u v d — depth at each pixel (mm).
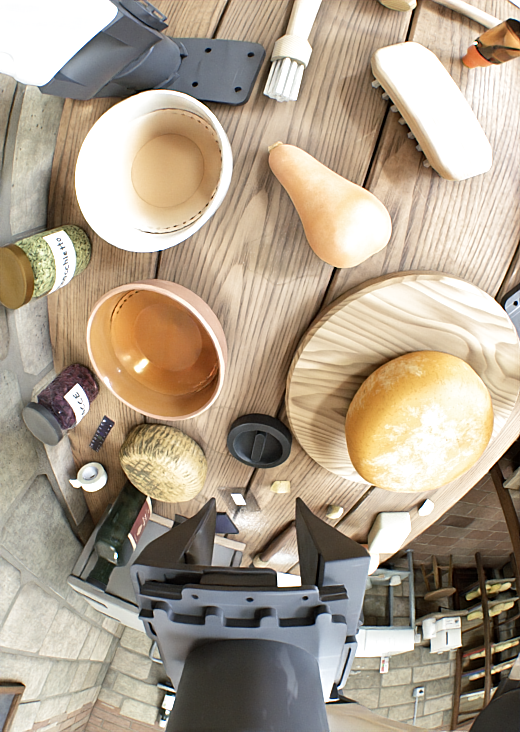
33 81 81
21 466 381
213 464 451
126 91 193
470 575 2088
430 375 225
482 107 147
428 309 249
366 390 264
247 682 65
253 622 91
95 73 107
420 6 93
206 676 69
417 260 250
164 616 89
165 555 117
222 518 522
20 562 384
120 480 540
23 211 251
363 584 110
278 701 56
